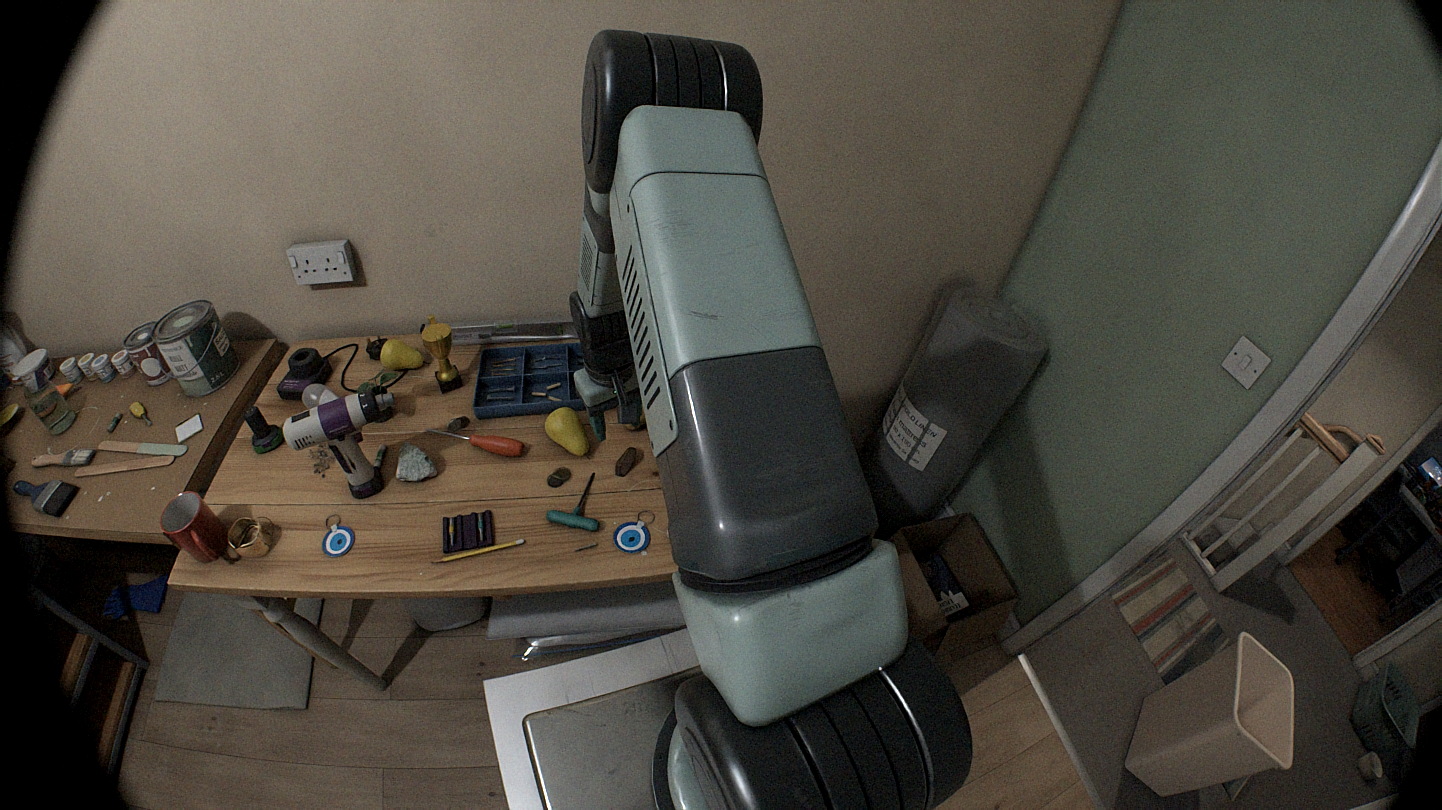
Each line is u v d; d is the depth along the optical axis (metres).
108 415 0.518
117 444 0.487
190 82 0.450
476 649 1.110
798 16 0.780
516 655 1.091
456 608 1.056
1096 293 1.109
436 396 0.841
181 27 0.383
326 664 0.894
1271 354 0.678
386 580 0.554
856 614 0.172
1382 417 1.374
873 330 1.415
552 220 0.931
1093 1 0.838
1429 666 0.903
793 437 0.189
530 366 0.959
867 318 1.376
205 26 0.408
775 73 0.851
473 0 0.601
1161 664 1.375
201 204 0.594
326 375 0.792
